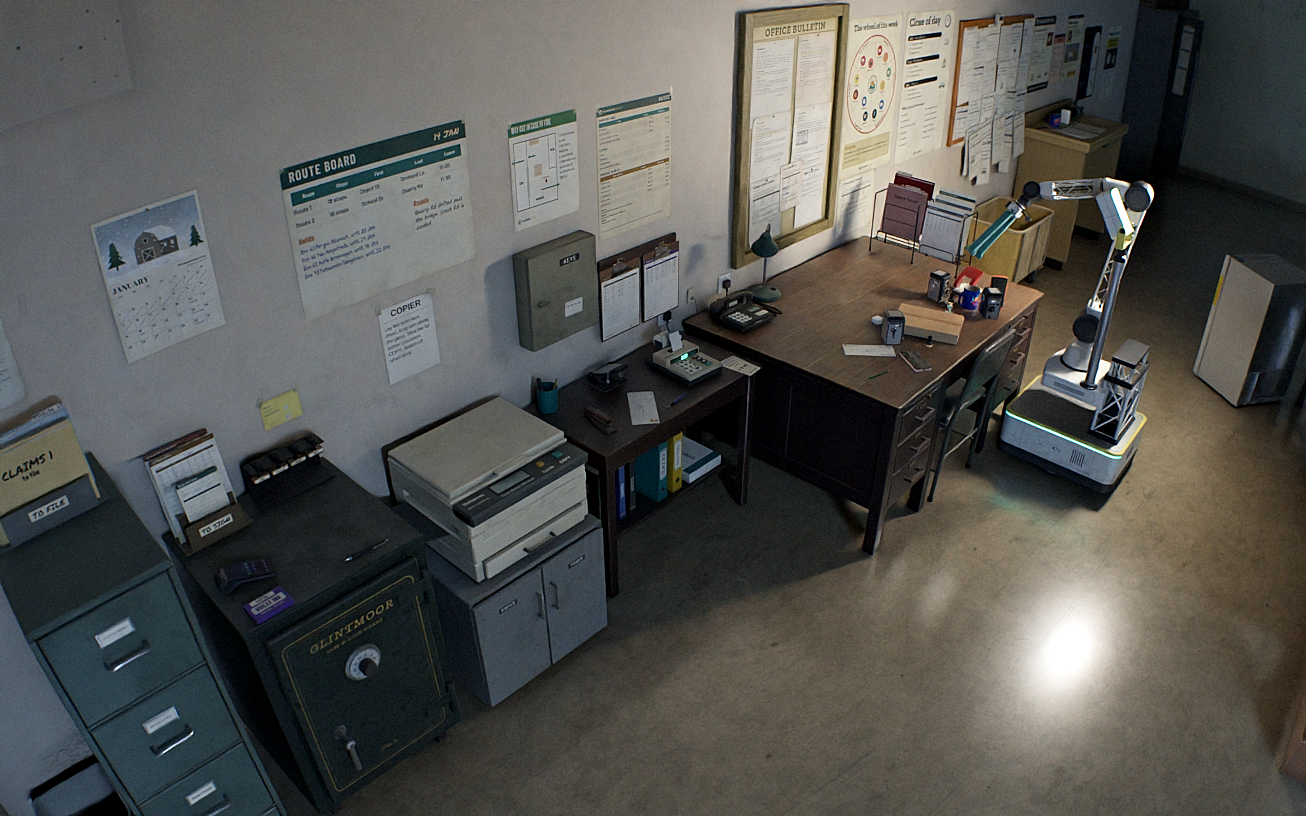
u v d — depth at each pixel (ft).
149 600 6.212
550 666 11.198
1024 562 12.792
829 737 10.235
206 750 7.084
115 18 6.259
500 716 10.496
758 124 13.208
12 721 7.635
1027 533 13.356
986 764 9.796
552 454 10.175
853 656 11.327
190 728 6.808
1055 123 21.259
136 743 6.488
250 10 7.146
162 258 7.459
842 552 13.055
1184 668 10.850
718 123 12.614
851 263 15.596
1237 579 12.272
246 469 8.621
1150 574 12.466
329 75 8.024
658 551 13.090
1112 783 9.417
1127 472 14.687
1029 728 10.206
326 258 8.815
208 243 7.770
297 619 7.667
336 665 8.107
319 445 9.139
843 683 10.944
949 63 17.182
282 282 8.540
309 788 8.496
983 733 10.186
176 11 6.638
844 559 12.924
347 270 9.063
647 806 9.451
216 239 7.818
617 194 11.650
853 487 12.764
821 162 14.870
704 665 11.231
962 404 13.555
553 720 10.464
